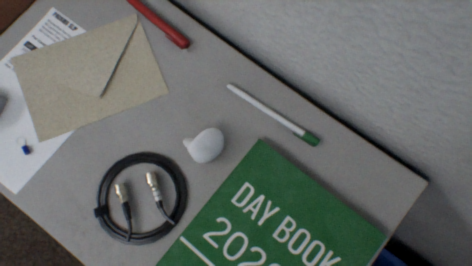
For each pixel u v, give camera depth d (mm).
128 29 494
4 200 1205
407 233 748
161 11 502
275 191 426
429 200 516
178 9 502
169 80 480
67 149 465
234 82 475
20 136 470
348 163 445
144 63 485
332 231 413
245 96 462
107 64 482
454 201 465
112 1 508
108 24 498
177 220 435
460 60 259
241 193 427
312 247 411
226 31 484
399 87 330
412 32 264
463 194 432
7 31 505
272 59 459
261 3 365
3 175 461
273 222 418
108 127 469
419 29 258
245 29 439
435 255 750
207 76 479
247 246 414
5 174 461
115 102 475
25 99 481
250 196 426
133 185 451
